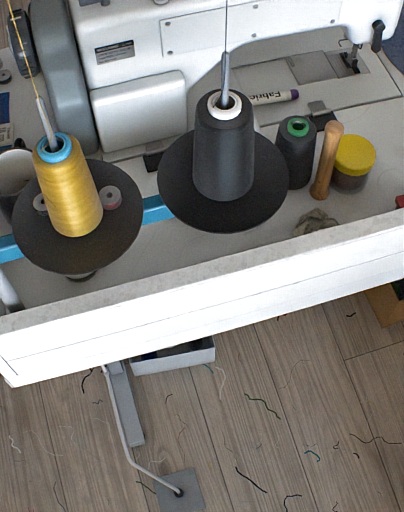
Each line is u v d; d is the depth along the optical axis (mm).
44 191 526
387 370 1545
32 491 1417
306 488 1414
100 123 859
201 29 793
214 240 856
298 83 985
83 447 1469
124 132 889
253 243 853
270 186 605
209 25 791
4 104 977
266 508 1394
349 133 939
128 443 1413
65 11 762
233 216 590
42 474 1437
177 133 926
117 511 1396
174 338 807
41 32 745
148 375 1553
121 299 675
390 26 883
